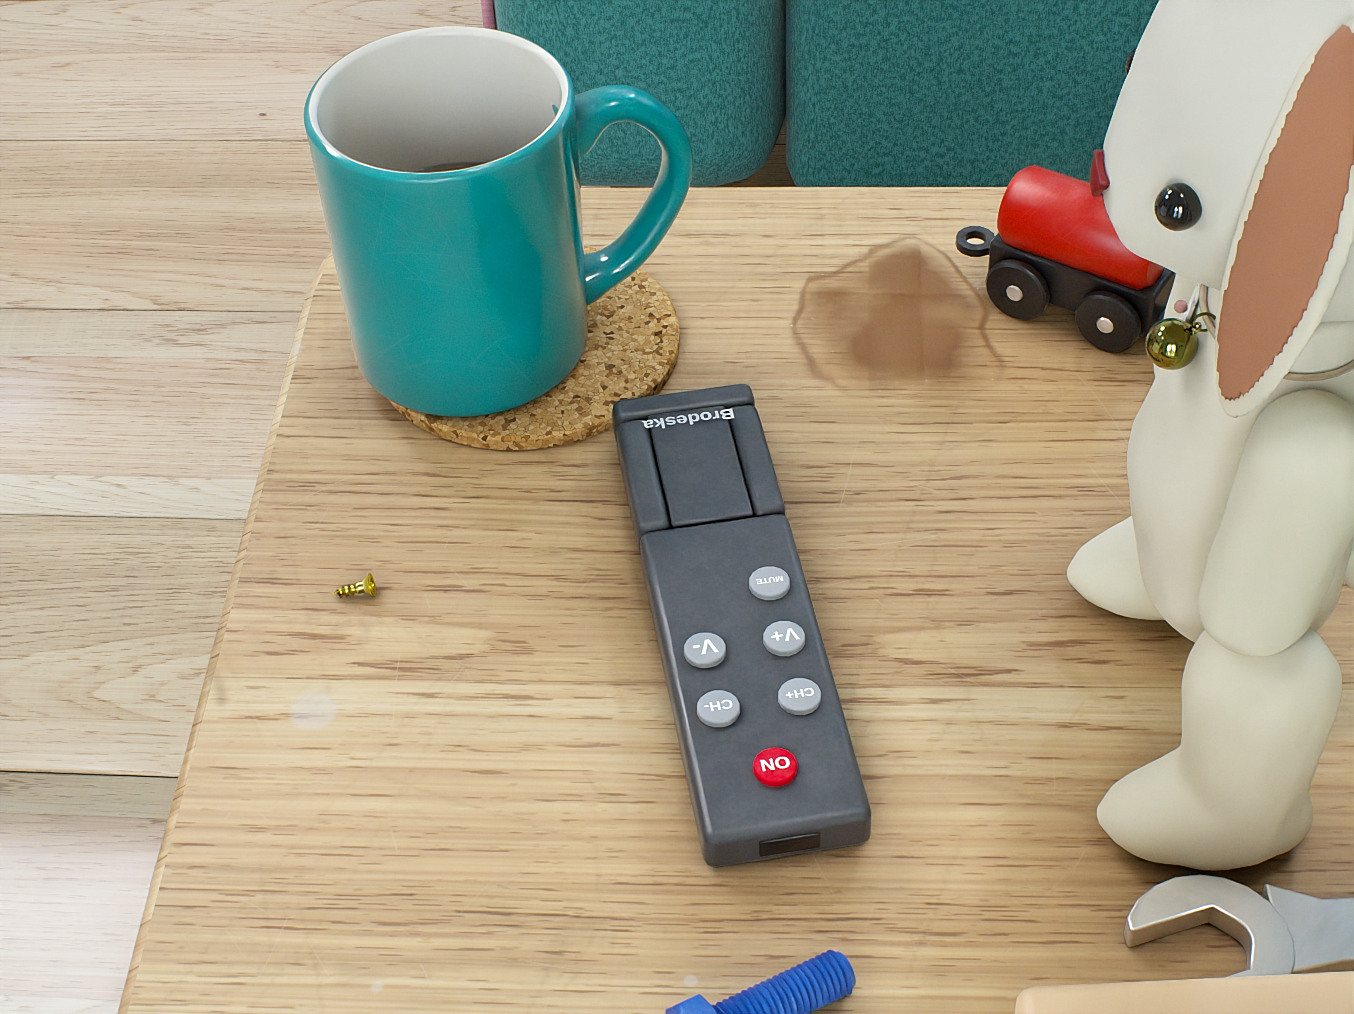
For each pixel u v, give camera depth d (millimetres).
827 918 536
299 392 686
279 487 655
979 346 689
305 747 582
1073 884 541
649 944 533
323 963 532
